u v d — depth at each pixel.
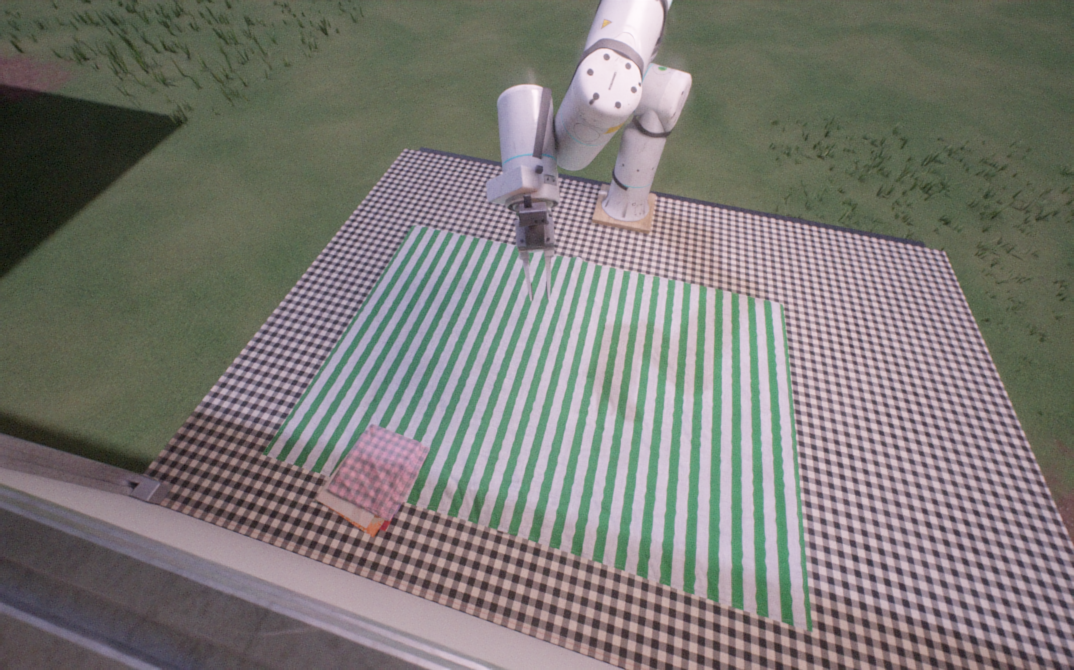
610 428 0.910
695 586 0.742
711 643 0.696
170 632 0.137
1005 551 0.788
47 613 0.138
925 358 1.038
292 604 0.143
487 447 0.879
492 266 1.182
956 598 0.742
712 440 0.900
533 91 0.646
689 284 1.161
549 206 0.686
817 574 0.758
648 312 1.100
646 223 1.281
